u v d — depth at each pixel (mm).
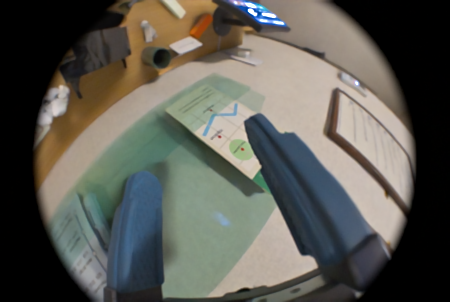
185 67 329
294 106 246
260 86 277
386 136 223
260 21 193
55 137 143
